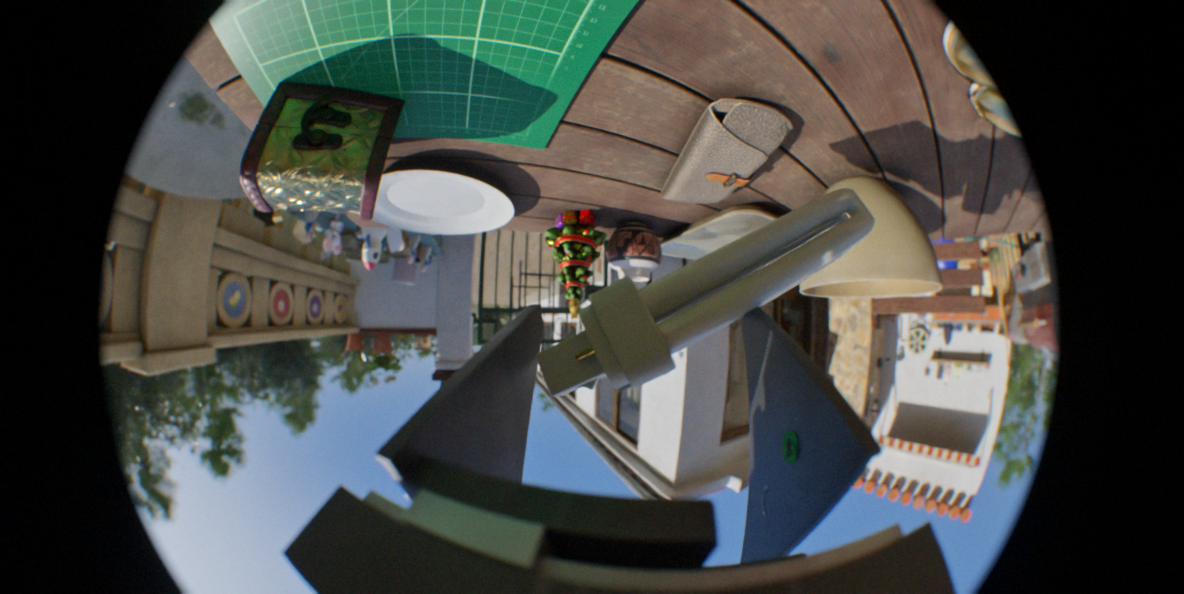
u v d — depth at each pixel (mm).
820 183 206
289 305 673
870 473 2077
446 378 1460
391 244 788
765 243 77
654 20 82
